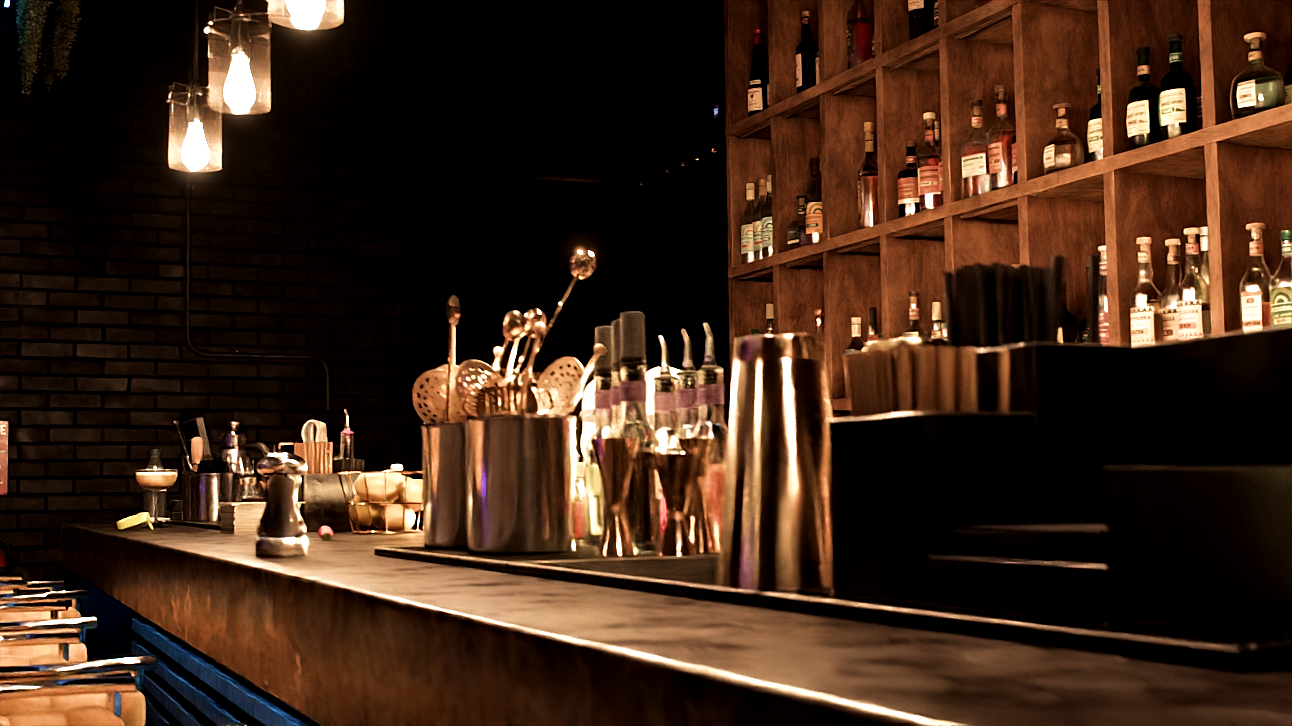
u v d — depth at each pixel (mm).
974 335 930
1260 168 3589
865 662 669
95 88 6421
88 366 6332
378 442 6811
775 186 5435
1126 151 3870
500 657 890
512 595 1123
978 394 905
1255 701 535
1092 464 872
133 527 3638
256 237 6653
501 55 7186
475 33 7138
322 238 6774
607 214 7350
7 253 6235
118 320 6392
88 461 6307
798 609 932
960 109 4512
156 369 6444
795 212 5451
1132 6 3913
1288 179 3624
